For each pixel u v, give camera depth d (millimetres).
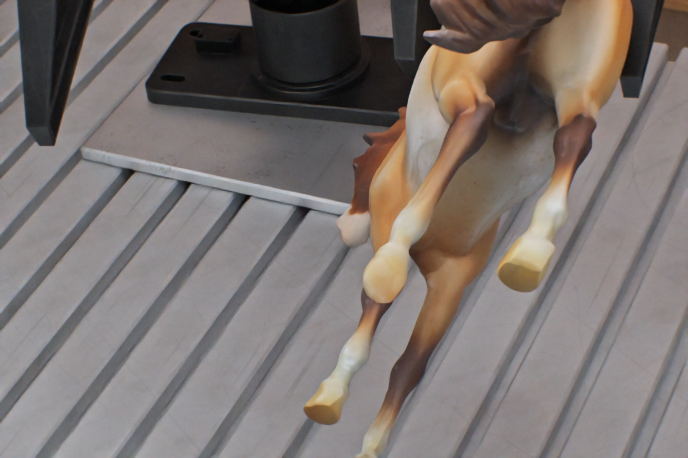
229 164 911
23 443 773
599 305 809
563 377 774
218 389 790
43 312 845
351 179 890
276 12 918
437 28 505
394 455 746
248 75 959
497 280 831
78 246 883
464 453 759
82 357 816
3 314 852
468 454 758
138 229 891
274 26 911
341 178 892
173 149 927
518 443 744
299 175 897
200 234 881
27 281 867
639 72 463
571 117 416
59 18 446
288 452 760
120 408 786
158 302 850
